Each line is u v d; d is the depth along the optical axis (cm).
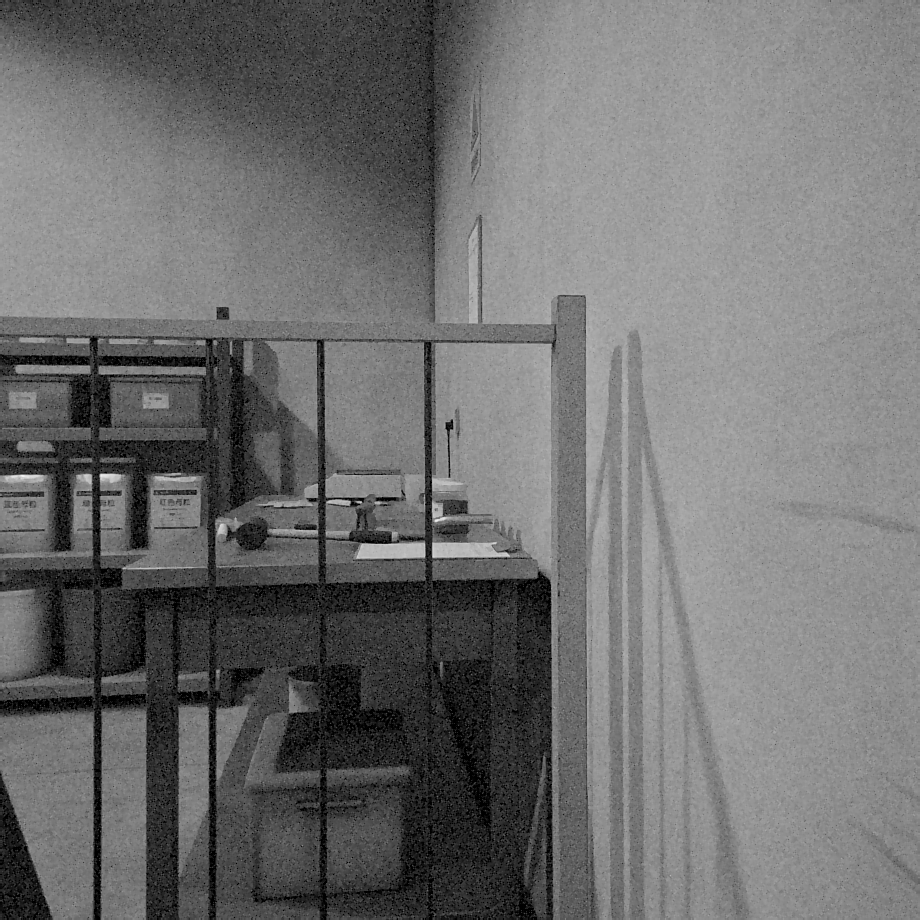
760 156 77.8
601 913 130.7
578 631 114.1
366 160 395.4
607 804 126.8
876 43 60.8
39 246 379.4
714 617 88.1
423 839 185.6
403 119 397.0
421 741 245.8
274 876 161.9
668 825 101.9
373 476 302.7
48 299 380.2
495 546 162.8
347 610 150.3
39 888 76.1
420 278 399.2
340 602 150.2
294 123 391.3
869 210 61.5
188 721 327.4
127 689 339.5
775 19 75.2
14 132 377.5
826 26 67.2
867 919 62.7
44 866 217.6
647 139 107.6
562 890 114.5
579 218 140.2
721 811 87.1
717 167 86.9
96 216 382.0
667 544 101.2
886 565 59.7
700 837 92.5
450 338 112.2
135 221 383.9
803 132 70.4
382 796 163.7
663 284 102.0
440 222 370.7
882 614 60.2
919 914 57.0
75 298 381.5
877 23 60.8
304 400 394.0
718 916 88.3
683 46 95.9
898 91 58.4
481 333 112.7
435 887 165.9
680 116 96.7
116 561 338.1
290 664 149.4
